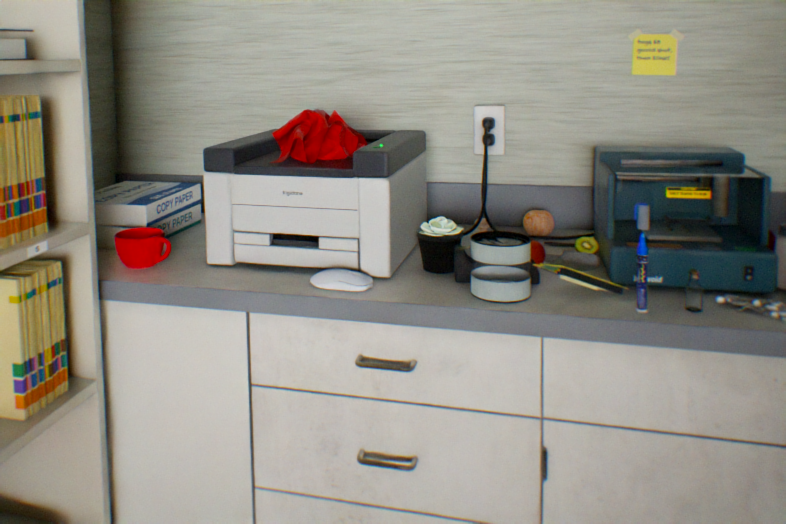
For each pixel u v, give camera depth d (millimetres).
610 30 1663
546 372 1209
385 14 1806
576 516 1217
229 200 1447
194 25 1956
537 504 1234
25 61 1187
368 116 1843
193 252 1583
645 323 1126
